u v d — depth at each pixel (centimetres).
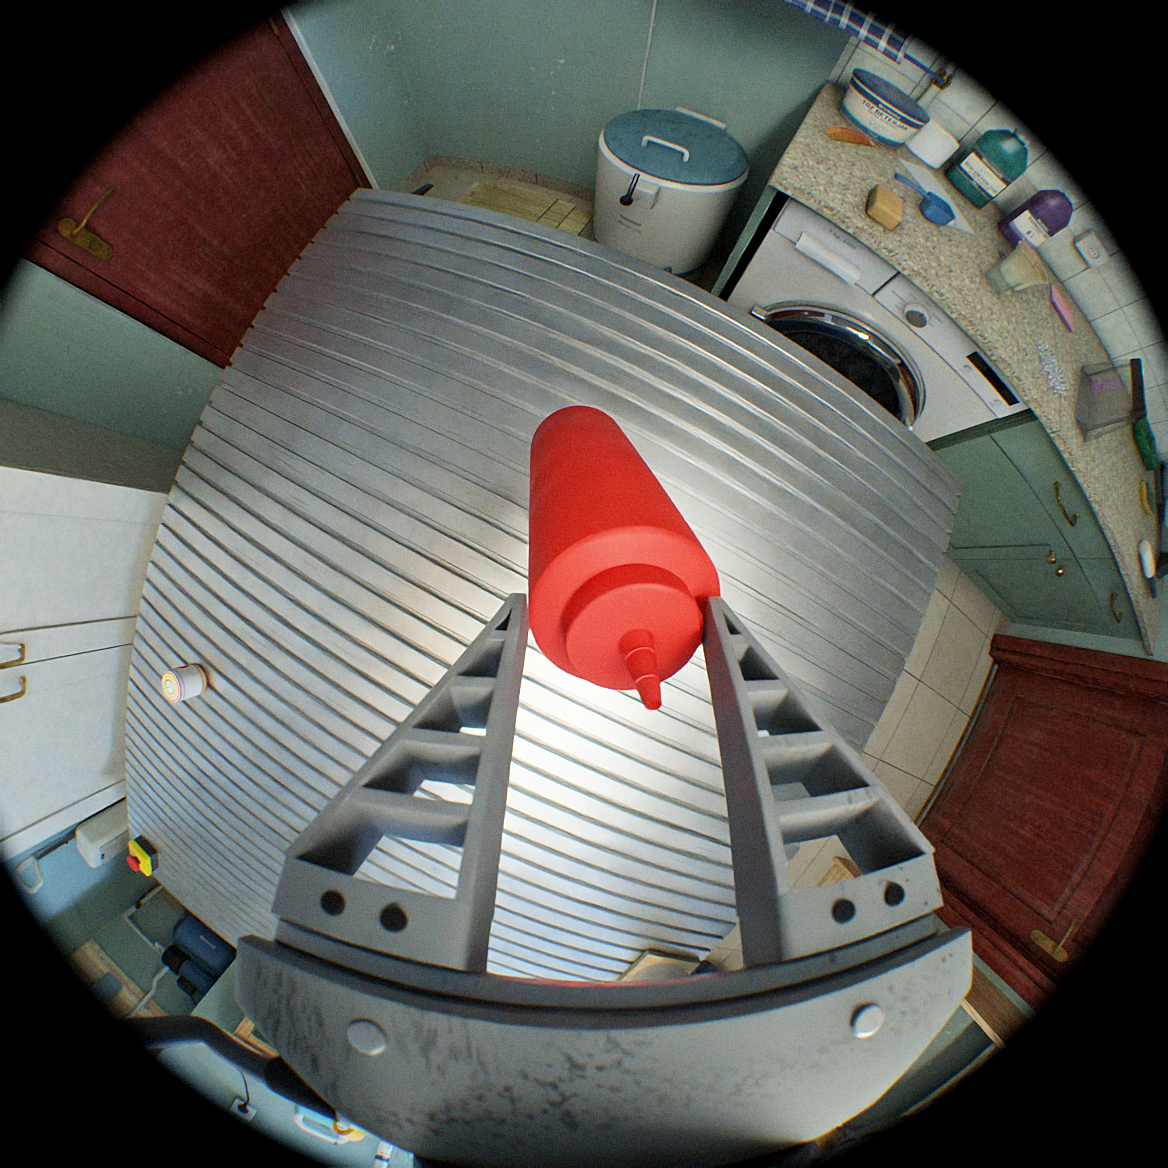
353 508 55.8
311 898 5.1
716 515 56.2
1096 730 64.7
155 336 70.3
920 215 39.5
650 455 56.0
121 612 61.1
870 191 39.4
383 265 55.1
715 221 83.1
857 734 57.0
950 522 56.5
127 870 103.9
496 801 7.8
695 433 57.2
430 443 55.8
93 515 45.9
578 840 57.2
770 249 61.5
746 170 69.5
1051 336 40.0
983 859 89.2
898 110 27.5
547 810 56.8
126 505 54.1
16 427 28.1
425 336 56.6
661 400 55.9
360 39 44.0
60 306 32.7
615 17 41.2
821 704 56.9
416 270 55.1
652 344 55.7
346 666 56.7
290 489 55.7
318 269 54.9
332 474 55.8
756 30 32.8
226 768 56.4
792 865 133.0
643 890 57.3
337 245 55.4
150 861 53.3
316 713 56.3
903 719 132.2
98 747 56.7
